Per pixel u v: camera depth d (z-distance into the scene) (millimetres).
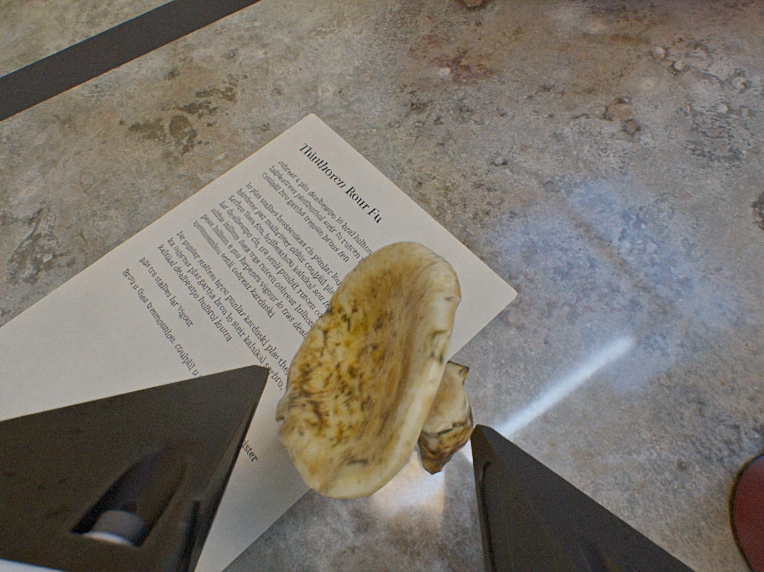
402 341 94
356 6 264
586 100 221
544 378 166
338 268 191
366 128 224
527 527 78
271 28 261
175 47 260
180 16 272
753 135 205
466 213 199
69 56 264
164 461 61
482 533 92
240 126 231
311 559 147
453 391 109
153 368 179
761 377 161
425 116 224
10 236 212
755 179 195
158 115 238
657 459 152
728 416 156
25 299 197
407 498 153
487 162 210
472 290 183
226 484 83
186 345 182
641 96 219
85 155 230
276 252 197
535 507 78
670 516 145
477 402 164
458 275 186
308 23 261
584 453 155
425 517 150
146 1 281
